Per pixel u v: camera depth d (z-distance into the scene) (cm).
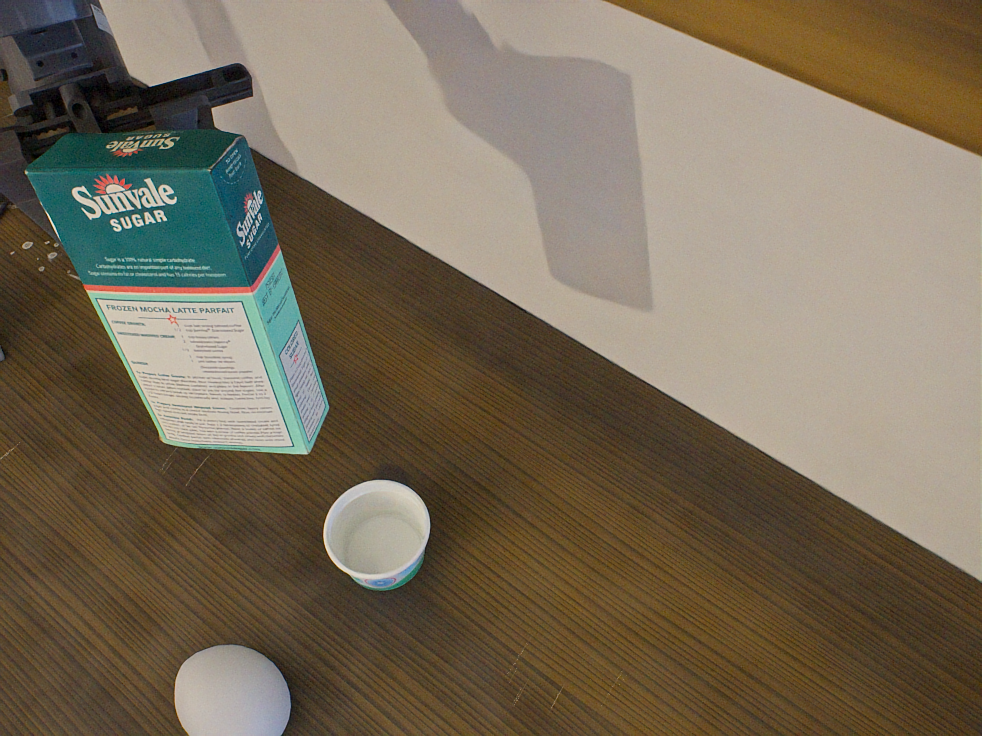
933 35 7.5
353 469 67.2
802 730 55.8
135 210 37.5
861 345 53.5
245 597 61.4
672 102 50.0
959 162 41.3
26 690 57.9
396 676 58.1
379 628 60.0
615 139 54.9
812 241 50.3
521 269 72.3
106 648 59.5
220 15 75.5
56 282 78.7
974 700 56.7
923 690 57.1
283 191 85.1
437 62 61.0
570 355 73.2
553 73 54.5
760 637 59.2
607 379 71.7
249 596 61.5
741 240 53.9
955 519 58.9
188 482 66.8
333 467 67.3
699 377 66.6
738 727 55.9
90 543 64.0
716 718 56.3
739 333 60.1
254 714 51.6
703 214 54.5
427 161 70.3
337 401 70.8
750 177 50.0
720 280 57.6
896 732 55.6
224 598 61.4
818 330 55.0
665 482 66.1
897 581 61.4
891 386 54.2
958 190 42.3
